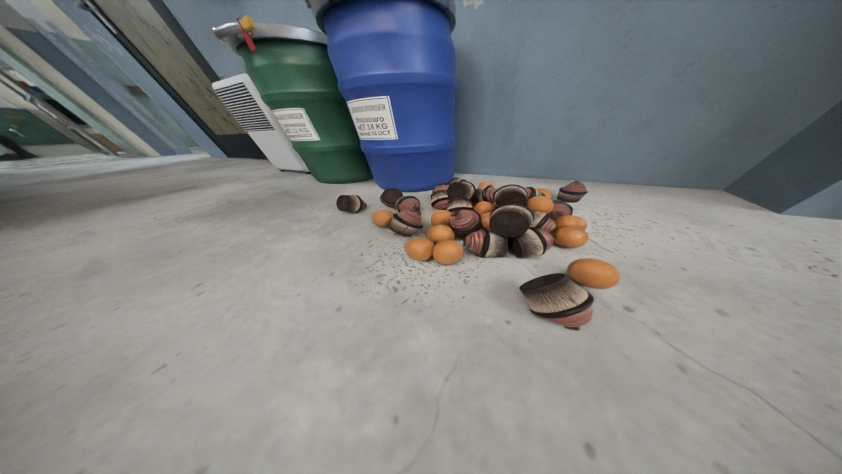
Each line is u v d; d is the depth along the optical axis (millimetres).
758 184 428
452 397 149
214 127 1420
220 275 291
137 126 1955
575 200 467
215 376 170
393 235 373
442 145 518
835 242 294
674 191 511
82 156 2711
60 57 1568
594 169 589
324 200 574
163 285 277
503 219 250
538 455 122
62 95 1667
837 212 345
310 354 183
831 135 345
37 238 433
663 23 366
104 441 136
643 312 206
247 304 239
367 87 394
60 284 289
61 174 1280
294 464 123
